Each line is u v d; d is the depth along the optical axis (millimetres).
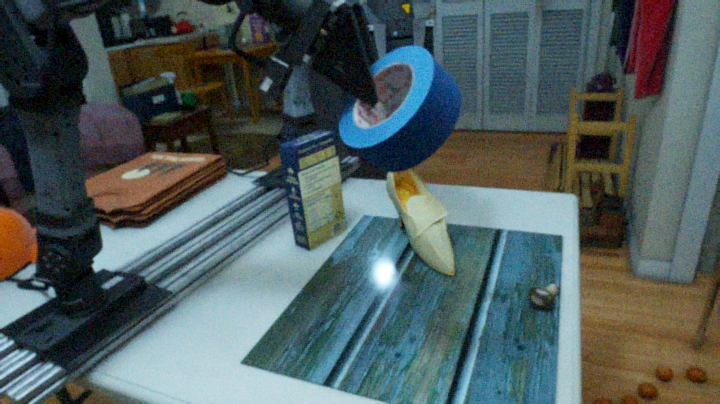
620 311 1736
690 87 1573
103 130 2291
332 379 591
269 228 975
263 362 630
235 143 4235
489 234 885
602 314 1731
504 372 574
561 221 911
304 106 1079
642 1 1635
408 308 707
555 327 638
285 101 1083
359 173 2618
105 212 1093
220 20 5289
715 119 1569
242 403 572
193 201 1177
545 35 3418
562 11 3318
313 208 872
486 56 3640
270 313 732
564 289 717
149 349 678
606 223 2084
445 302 712
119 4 2795
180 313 752
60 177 594
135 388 613
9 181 1902
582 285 1903
